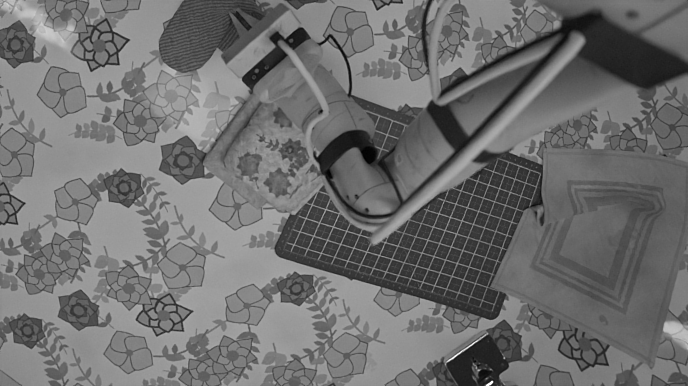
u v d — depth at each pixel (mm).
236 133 647
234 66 450
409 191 370
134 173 661
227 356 621
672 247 634
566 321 621
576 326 620
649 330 619
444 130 290
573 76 216
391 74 677
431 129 305
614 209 642
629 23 166
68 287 637
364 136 423
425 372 614
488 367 606
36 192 657
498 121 188
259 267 641
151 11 691
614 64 178
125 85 678
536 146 658
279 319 629
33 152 665
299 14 689
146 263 643
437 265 634
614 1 164
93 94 676
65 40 686
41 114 673
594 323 620
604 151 654
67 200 656
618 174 649
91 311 632
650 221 638
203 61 677
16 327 628
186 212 653
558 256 633
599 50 178
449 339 620
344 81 676
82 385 616
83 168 662
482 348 609
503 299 624
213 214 653
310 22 688
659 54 165
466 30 684
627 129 659
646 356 614
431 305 628
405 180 339
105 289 637
